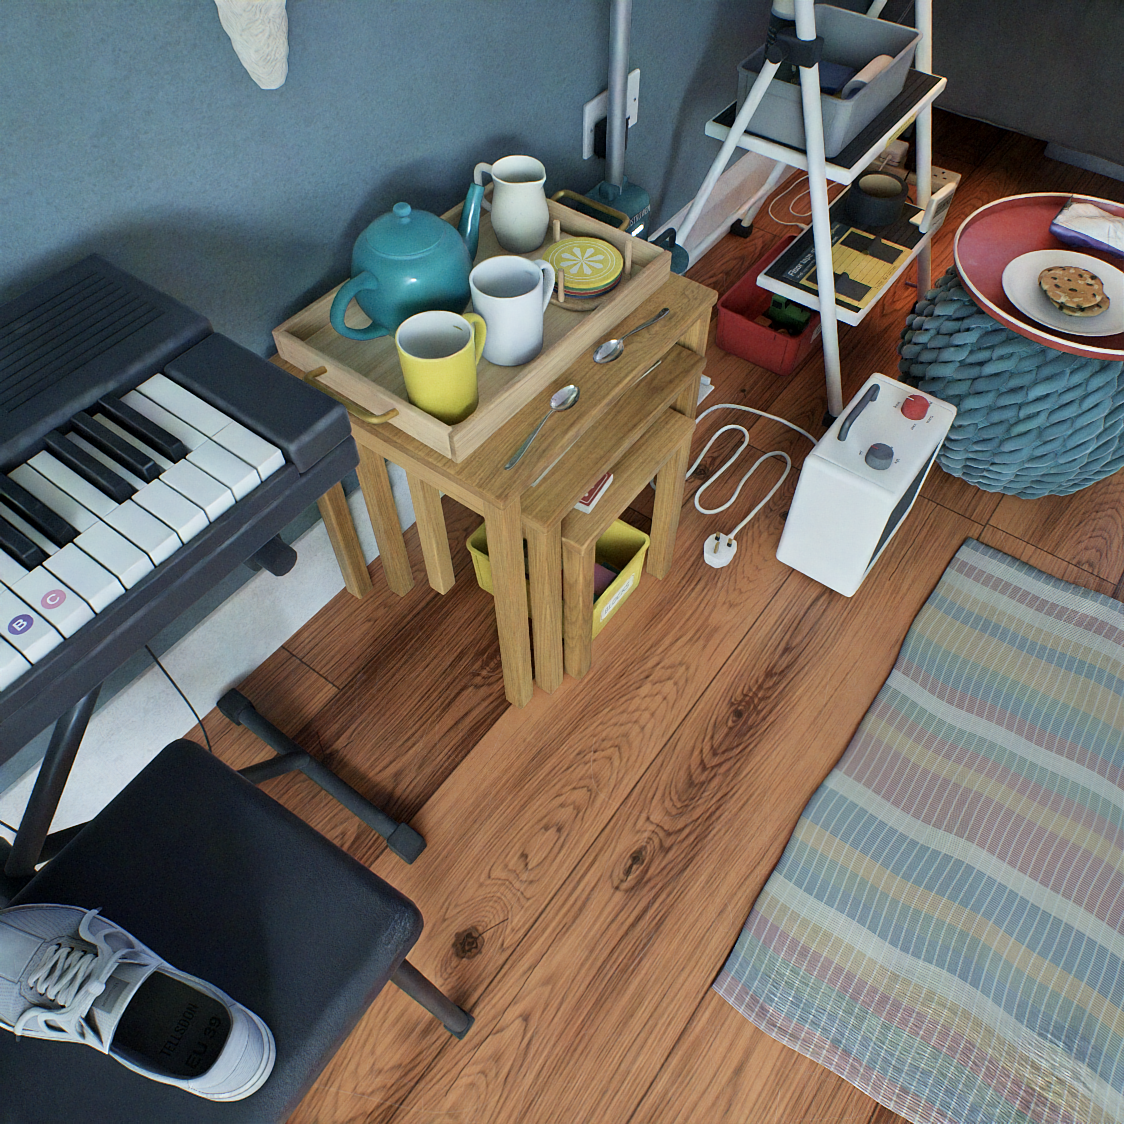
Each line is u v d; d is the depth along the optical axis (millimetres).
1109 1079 1015
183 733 1275
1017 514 1515
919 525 1501
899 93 1460
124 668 1144
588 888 1150
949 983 1077
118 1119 608
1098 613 1387
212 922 684
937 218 1608
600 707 1302
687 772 1243
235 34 786
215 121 879
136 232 868
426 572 1447
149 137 832
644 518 1512
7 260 781
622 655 1354
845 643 1365
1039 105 1902
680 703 1306
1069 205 1412
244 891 698
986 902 1132
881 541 1363
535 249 1156
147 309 715
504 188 1083
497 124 1221
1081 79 1825
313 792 1227
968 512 1518
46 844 884
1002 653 1349
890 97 1420
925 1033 1045
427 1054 1038
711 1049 1040
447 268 977
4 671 541
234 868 709
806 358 1750
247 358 699
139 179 844
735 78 1716
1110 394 1302
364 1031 1052
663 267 1107
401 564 1364
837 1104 1007
